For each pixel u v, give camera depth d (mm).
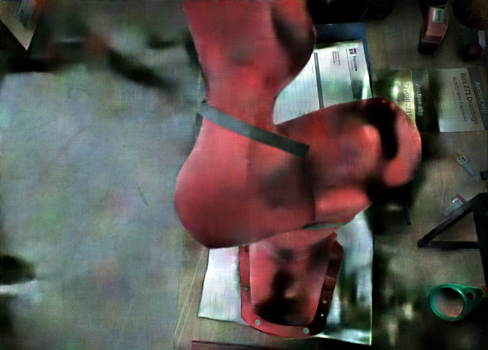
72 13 2083
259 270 623
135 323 1453
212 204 368
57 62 1966
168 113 1784
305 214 381
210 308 699
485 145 772
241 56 340
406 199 748
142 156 1714
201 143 384
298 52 346
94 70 1922
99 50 1966
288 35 339
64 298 1516
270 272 611
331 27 825
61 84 1911
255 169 360
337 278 695
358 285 687
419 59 861
